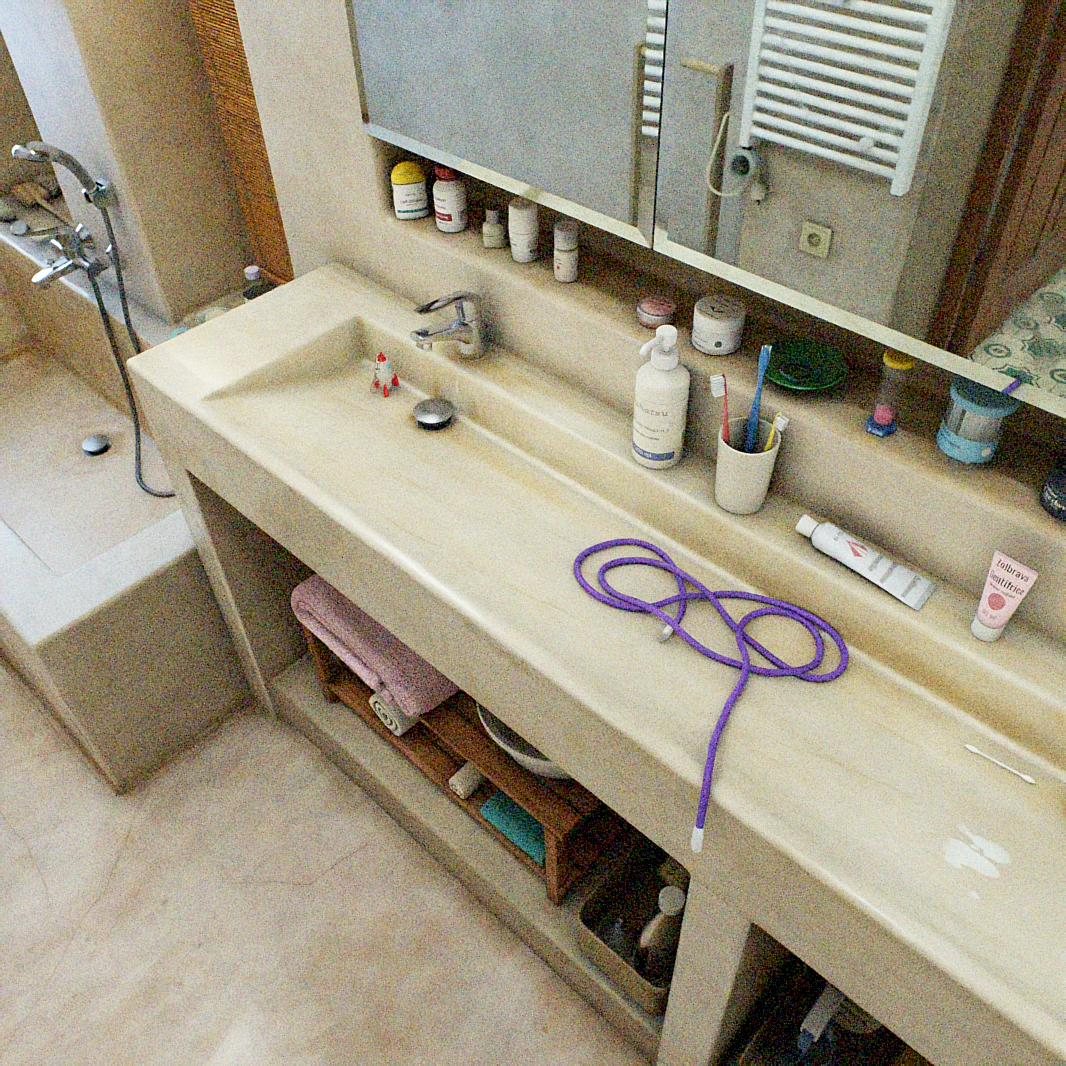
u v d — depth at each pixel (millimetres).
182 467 1544
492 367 1425
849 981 919
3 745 2004
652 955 1428
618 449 1284
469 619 1087
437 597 1115
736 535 1183
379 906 1739
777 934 970
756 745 989
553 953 1597
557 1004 1612
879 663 1115
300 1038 1583
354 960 1672
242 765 1956
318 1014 1609
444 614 1126
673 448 1231
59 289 2503
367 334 1549
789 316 1233
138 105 1983
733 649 1127
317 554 1317
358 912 1732
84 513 2405
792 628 1158
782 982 1506
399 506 1255
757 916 979
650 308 1251
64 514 2404
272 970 1663
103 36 1872
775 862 897
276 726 2022
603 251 1395
